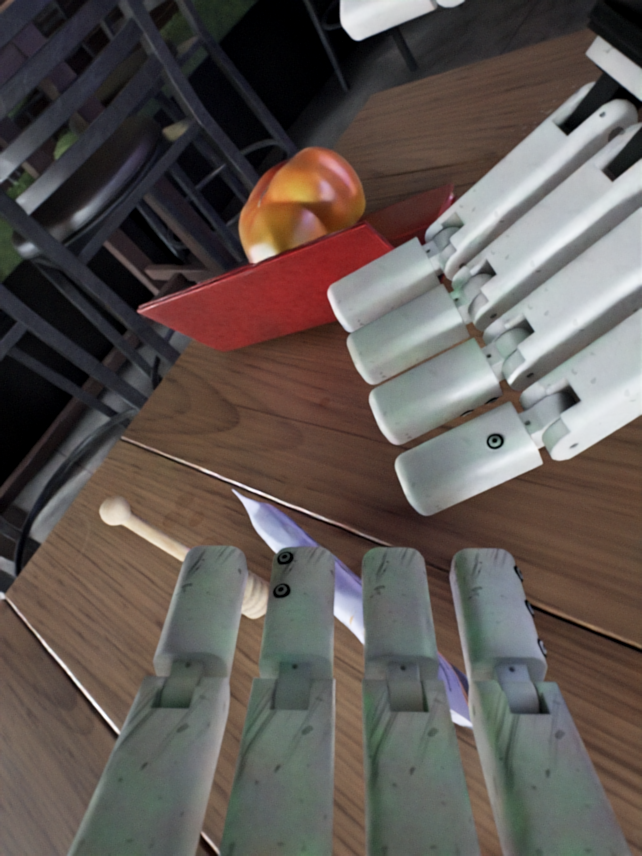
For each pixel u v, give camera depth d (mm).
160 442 481
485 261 149
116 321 2531
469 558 132
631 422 271
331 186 435
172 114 2146
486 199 153
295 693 107
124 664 358
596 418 119
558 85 465
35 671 400
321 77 2990
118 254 2182
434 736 96
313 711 101
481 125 494
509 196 149
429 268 160
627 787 198
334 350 425
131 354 1566
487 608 120
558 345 131
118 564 418
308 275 373
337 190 438
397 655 112
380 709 101
